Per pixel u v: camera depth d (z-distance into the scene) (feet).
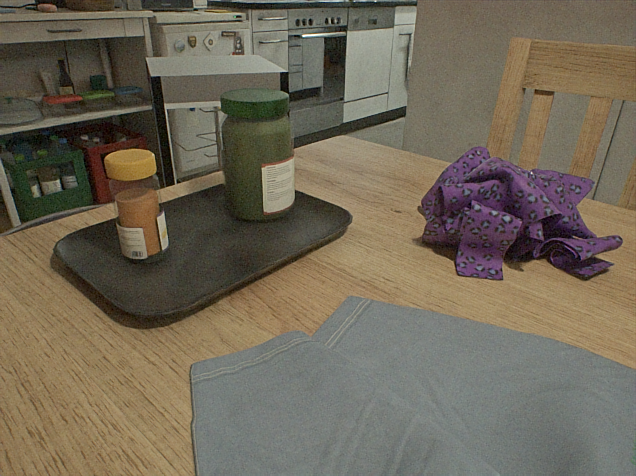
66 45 8.133
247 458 0.919
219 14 8.030
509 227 1.474
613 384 1.110
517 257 1.639
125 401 1.056
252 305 1.380
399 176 2.345
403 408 0.957
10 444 0.952
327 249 1.682
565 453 0.874
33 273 1.505
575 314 1.375
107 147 7.567
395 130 12.224
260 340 1.246
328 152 2.657
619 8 4.846
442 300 1.422
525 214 1.471
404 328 1.289
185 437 0.976
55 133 8.037
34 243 1.676
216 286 1.428
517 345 1.238
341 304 1.378
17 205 7.121
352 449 0.914
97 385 1.096
